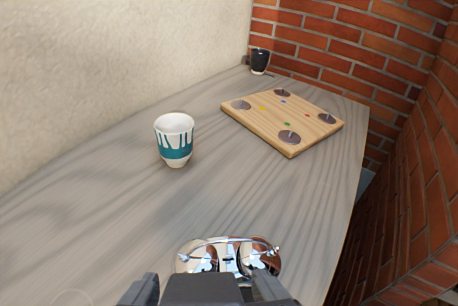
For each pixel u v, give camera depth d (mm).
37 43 341
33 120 399
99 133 564
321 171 518
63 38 384
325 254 355
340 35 810
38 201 377
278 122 627
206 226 387
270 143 574
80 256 312
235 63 1044
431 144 505
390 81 786
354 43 797
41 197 386
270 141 571
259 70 945
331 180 497
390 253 483
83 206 387
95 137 550
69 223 354
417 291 361
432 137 505
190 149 470
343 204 443
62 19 362
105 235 349
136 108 657
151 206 408
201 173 485
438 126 483
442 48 566
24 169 414
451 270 294
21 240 308
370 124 924
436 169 425
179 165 487
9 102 338
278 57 1012
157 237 360
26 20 301
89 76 480
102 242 338
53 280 272
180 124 488
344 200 452
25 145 400
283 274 327
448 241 279
